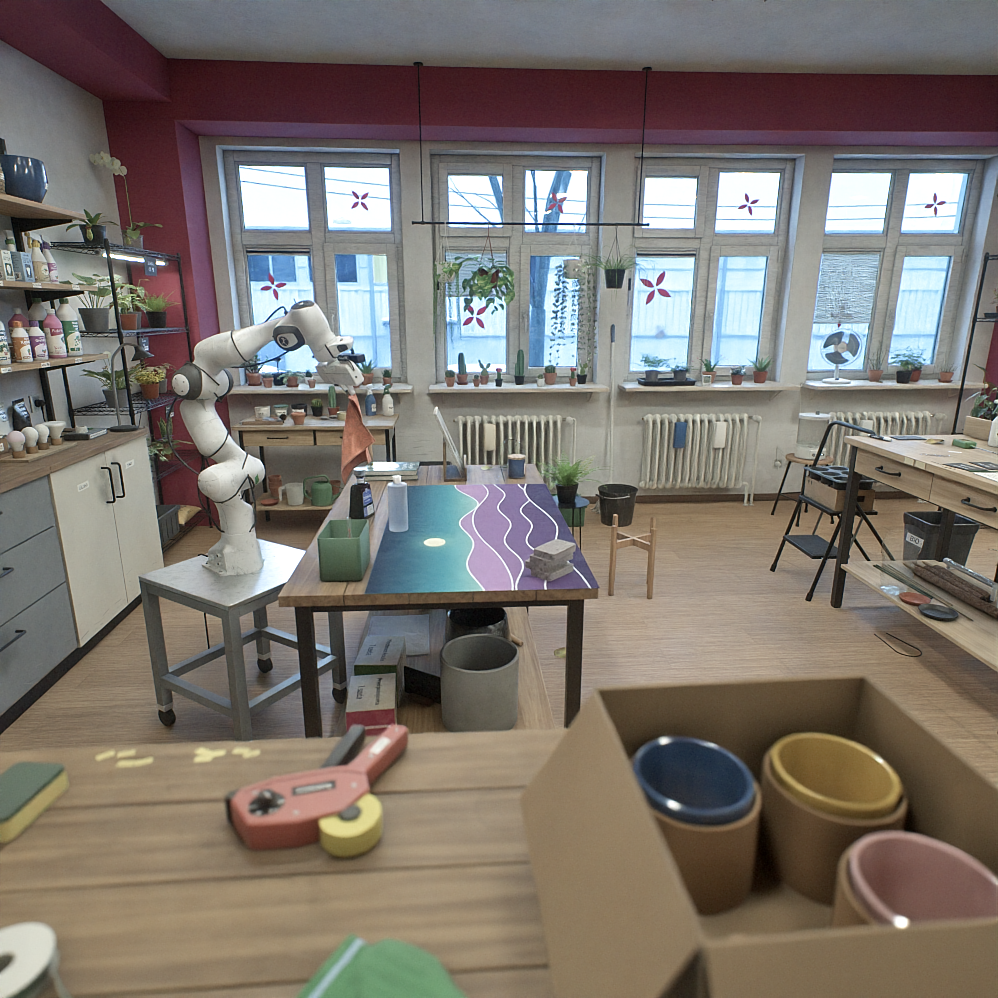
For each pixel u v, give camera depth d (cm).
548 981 61.4
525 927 66.6
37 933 64.0
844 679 79.0
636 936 51.7
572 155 478.7
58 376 356.4
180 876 72.6
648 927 51.1
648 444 507.0
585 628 327.0
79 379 375.9
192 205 437.2
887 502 539.7
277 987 60.9
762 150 475.0
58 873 73.2
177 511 422.8
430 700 228.0
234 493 228.9
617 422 519.3
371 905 69.0
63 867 73.9
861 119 436.7
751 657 300.4
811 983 45.7
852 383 511.2
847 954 46.4
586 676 284.5
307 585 183.4
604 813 62.9
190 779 87.3
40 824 80.0
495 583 184.4
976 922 47.6
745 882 68.6
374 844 76.0
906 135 450.3
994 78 435.6
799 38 373.1
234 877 72.5
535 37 369.8
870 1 329.5
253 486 238.2
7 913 68.5
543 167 482.7
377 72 412.2
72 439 317.2
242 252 483.9
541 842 69.9
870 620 336.4
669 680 281.6
